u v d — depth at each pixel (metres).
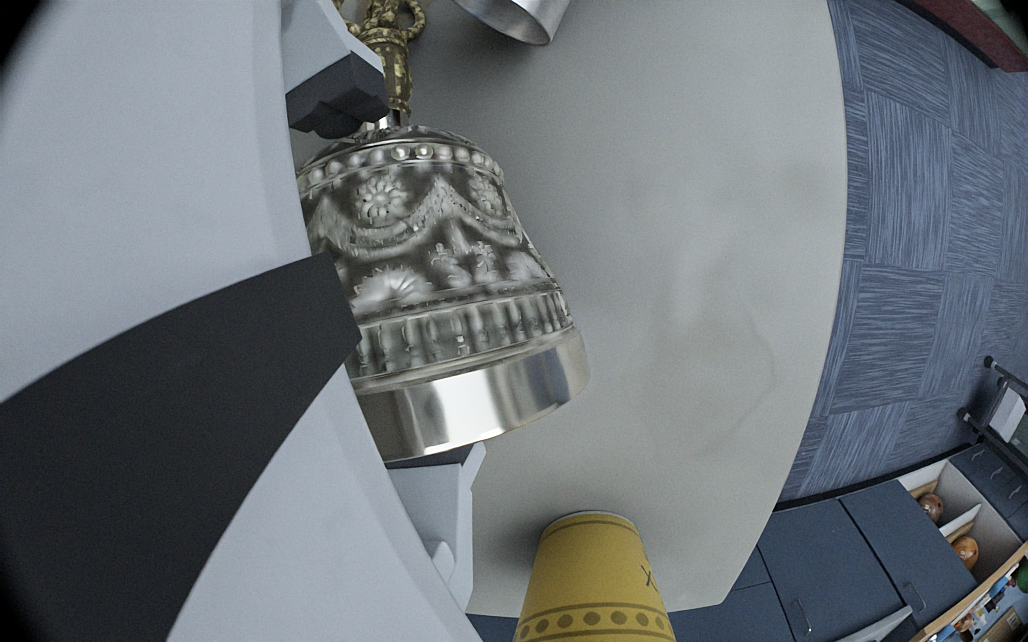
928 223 0.804
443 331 0.060
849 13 0.592
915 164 0.741
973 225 0.744
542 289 0.077
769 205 0.113
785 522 1.112
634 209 0.120
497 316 0.065
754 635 0.726
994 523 0.580
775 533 1.079
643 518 0.170
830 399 1.097
